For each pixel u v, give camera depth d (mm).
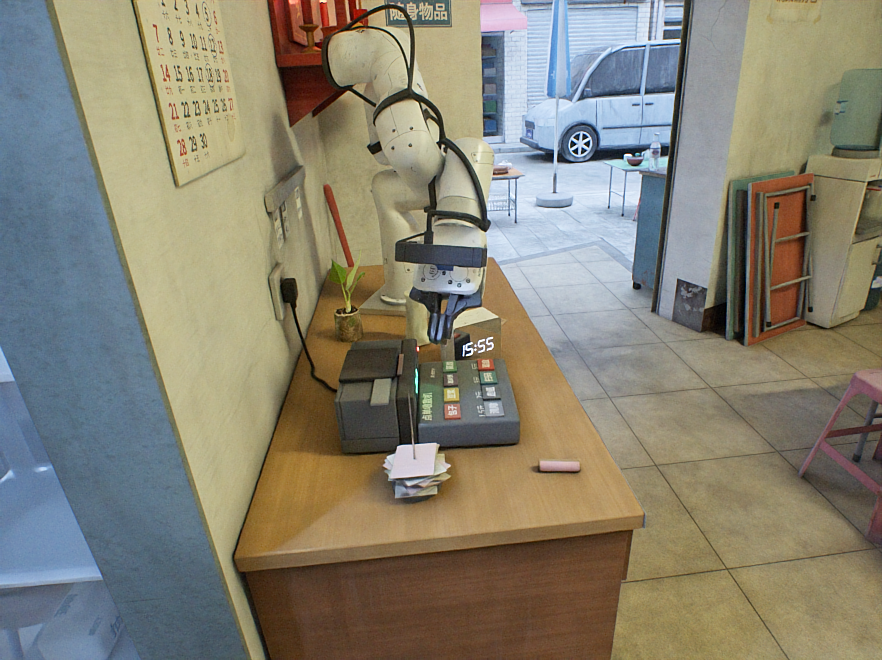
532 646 790
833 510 1811
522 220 5742
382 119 812
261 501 740
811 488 1913
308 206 1427
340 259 1949
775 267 2889
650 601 1537
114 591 603
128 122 490
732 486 1946
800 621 1450
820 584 1551
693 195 2926
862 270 2955
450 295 778
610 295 3689
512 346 1133
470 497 729
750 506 1851
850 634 1405
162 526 571
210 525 604
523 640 782
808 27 2638
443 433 809
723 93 2630
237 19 878
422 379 924
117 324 474
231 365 722
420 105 815
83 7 426
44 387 492
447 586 720
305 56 1148
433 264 741
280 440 868
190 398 581
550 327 3265
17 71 387
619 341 3051
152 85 545
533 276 4112
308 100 1231
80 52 419
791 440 2167
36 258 444
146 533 573
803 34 2638
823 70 2802
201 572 602
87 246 444
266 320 918
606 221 5544
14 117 400
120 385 499
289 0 1223
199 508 569
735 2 2466
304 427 898
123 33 491
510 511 701
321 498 740
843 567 1599
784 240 2787
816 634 1412
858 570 1586
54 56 386
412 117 795
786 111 2778
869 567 1593
